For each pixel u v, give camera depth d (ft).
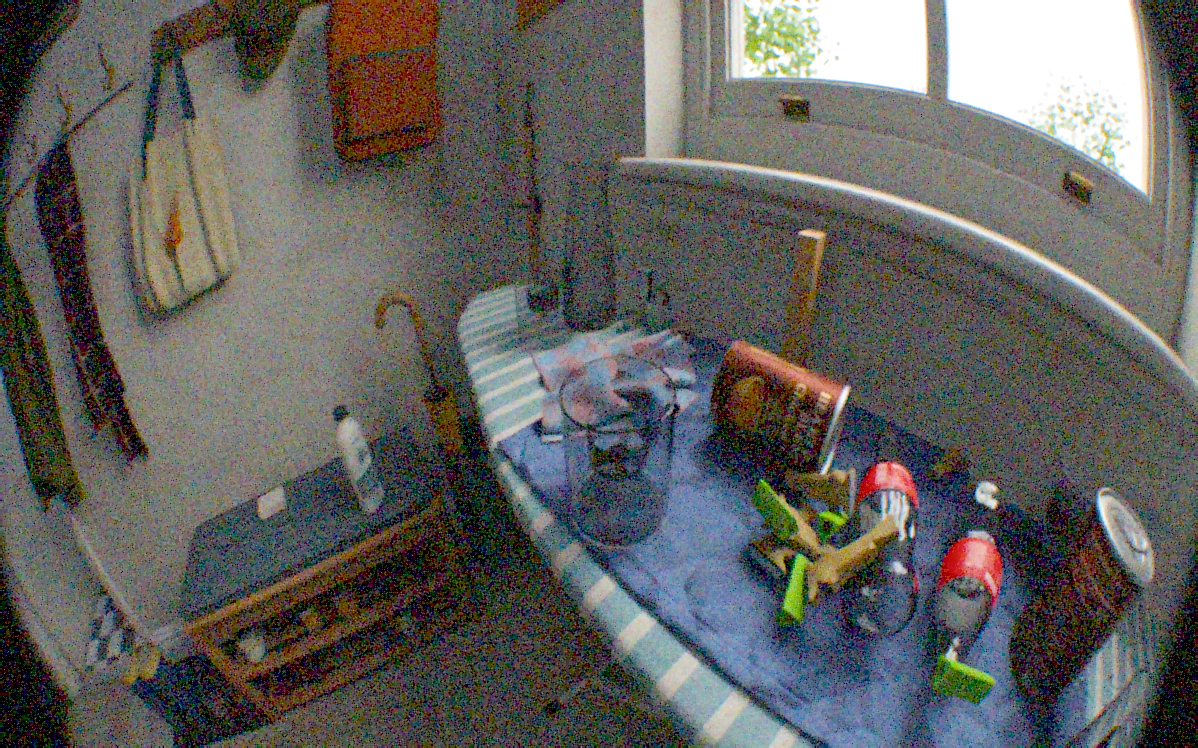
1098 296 0.381
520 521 0.986
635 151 2.045
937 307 0.998
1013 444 0.793
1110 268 0.421
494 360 1.619
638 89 1.873
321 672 2.575
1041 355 0.659
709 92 1.907
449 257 3.489
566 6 2.088
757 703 0.534
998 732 0.271
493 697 2.880
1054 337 0.592
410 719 2.581
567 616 3.615
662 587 0.752
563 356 1.605
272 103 1.938
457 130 3.108
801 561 0.693
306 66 2.018
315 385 2.938
